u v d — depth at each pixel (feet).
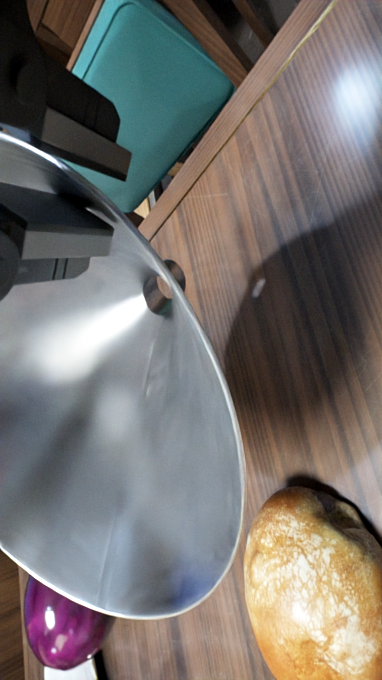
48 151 0.230
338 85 0.816
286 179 0.909
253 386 0.960
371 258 0.748
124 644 1.363
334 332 0.800
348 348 0.776
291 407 0.873
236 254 1.023
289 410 0.877
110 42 1.475
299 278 0.871
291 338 0.881
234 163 1.043
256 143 0.985
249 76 1.013
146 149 2.073
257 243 0.969
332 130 0.823
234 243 1.030
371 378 0.738
